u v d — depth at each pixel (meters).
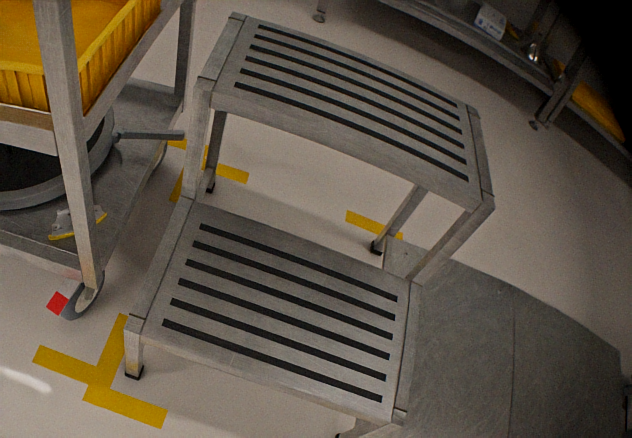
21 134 0.507
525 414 0.808
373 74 0.608
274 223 1.058
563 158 1.239
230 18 0.656
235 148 1.152
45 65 0.398
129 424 0.877
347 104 0.571
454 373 0.877
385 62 1.363
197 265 0.738
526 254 1.037
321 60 0.614
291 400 0.890
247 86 0.577
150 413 0.884
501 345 0.886
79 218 0.628
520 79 1.448
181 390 0.903
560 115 1.372
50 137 0.495
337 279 0.729
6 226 0.849
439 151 0.544
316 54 0.619
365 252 1.028
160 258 0.744
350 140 0.545
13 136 0.515
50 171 0.878
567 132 1.322
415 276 0.714
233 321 0.699
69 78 0.412
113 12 0.628
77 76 0.426
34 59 0.578
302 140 1.171
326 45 0.634
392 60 1.373
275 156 1.144
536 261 1.028
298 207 1.077
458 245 0.602
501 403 0.827
